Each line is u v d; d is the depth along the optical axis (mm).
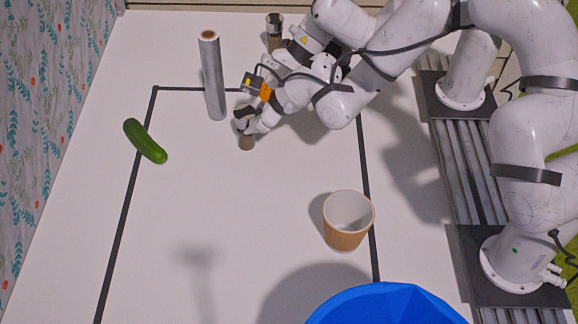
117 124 1238
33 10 1013
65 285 966
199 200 1099
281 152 1193
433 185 1141
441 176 1159
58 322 919
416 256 1024
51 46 1095
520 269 891
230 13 1546
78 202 1088
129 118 1177
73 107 1217
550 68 699
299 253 1022
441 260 1020
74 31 1213
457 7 785
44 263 994
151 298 953
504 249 897
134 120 1174
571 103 694
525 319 910
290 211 1087
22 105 978
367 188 1131
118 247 1021
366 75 1008
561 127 685
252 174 1149
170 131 1227
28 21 994
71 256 1005
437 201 1113
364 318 751
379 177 1152
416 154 1199
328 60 966
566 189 697
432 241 1048
